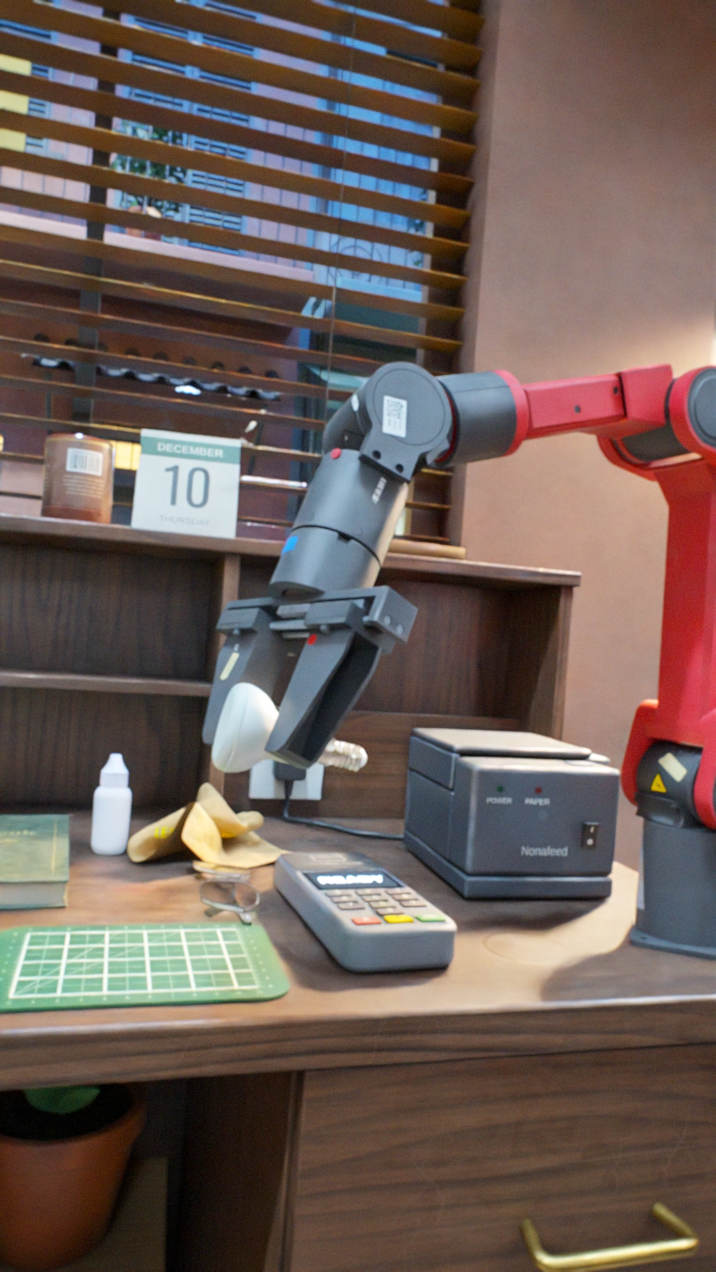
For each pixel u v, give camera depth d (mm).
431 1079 521
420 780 871
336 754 476
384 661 1112
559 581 1019
